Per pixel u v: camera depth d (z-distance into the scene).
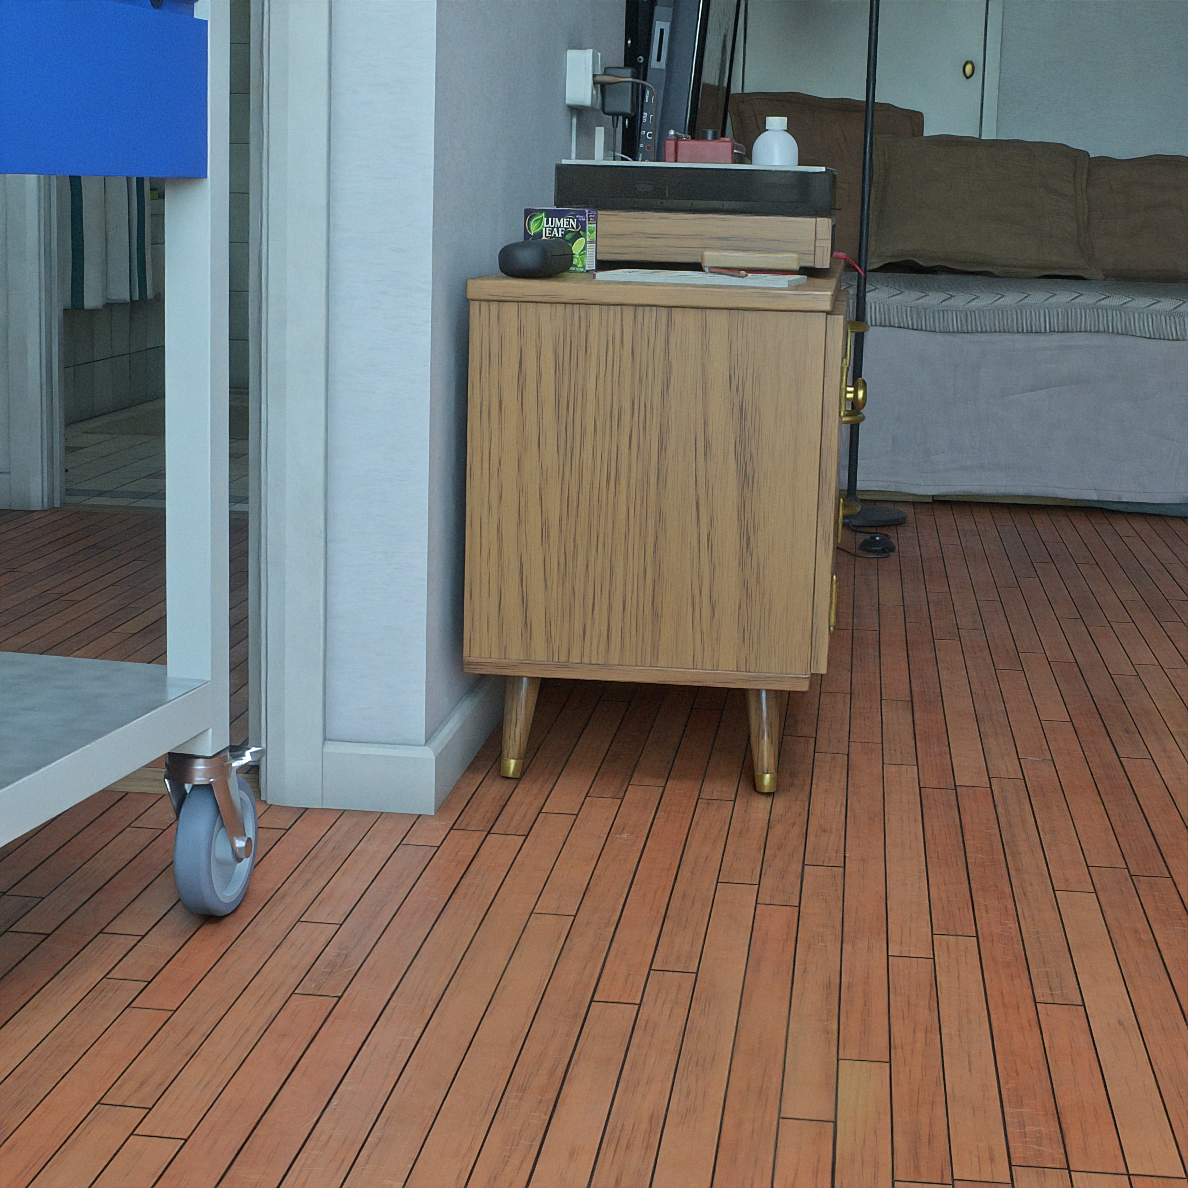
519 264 2.317
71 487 4.618
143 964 1.842
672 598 2.334
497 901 2.034
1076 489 4.606
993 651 3.217
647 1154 1.507
